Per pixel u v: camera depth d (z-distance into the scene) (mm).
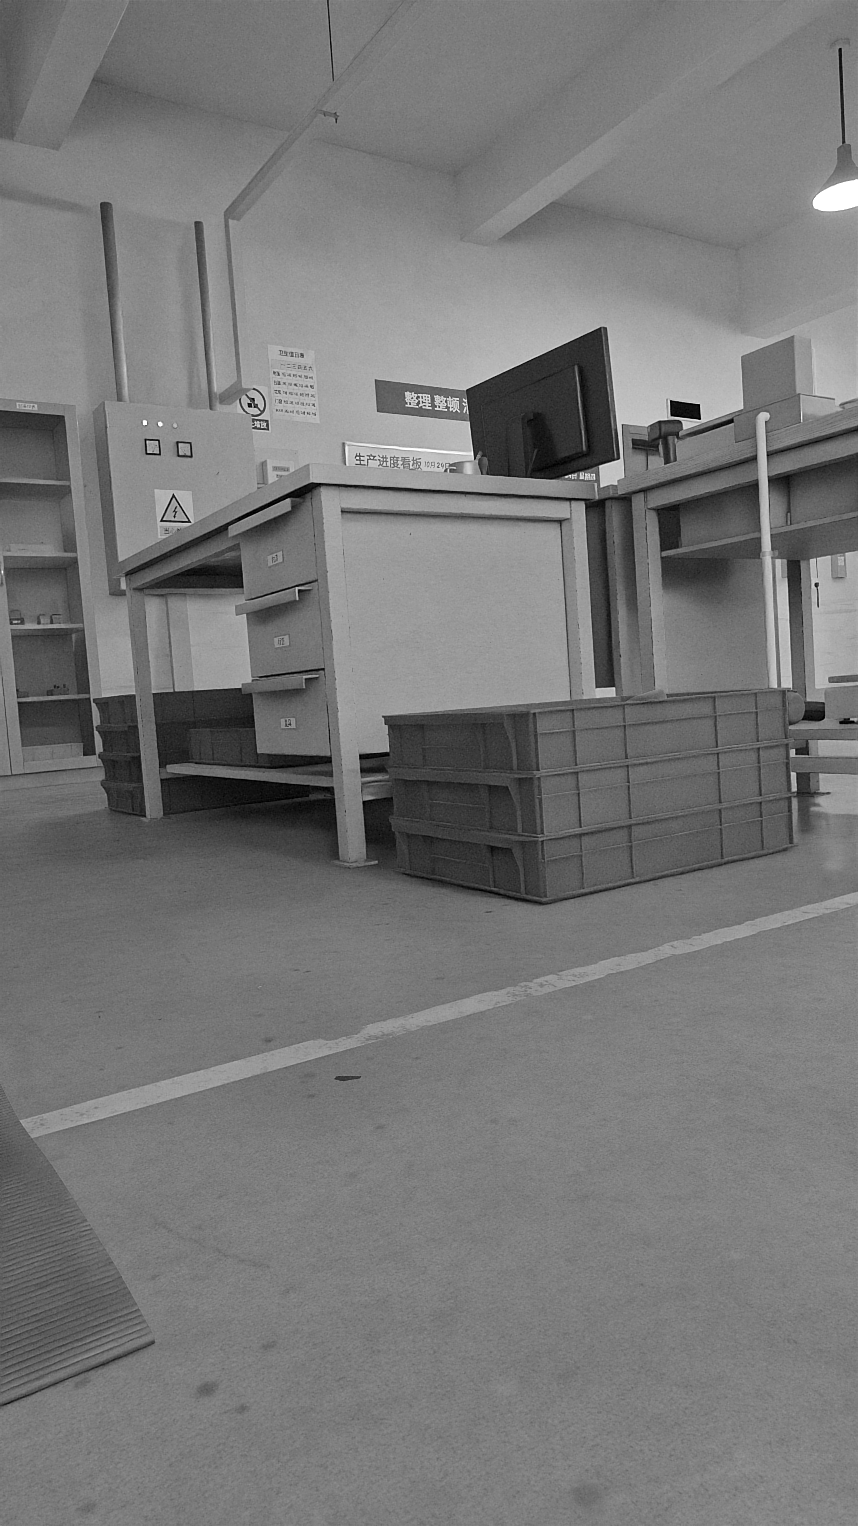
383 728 1984
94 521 5249
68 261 5153
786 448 1828
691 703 1607
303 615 1965
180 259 5469
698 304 7644
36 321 5075
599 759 1502
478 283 6539
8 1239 611
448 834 1596
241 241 5656
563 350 2544
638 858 1550
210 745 2763
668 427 2430
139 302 5353
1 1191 675
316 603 1914
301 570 1954
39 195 5071
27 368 5056
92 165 5208
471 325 6516
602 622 2337
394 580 1991
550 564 2206
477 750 1548
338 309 5993
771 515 1924
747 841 1686
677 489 2064
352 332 6047
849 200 5514
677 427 2435
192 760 2874
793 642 2455
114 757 3173
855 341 8699
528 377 2658
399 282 6217
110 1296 544
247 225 5673
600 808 1505
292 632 2014
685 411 7557
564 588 2437
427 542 2032
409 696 2016
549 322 6865
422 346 6317
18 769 4663
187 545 2442
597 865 1505
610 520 2248
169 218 5431
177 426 5249
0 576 4604
